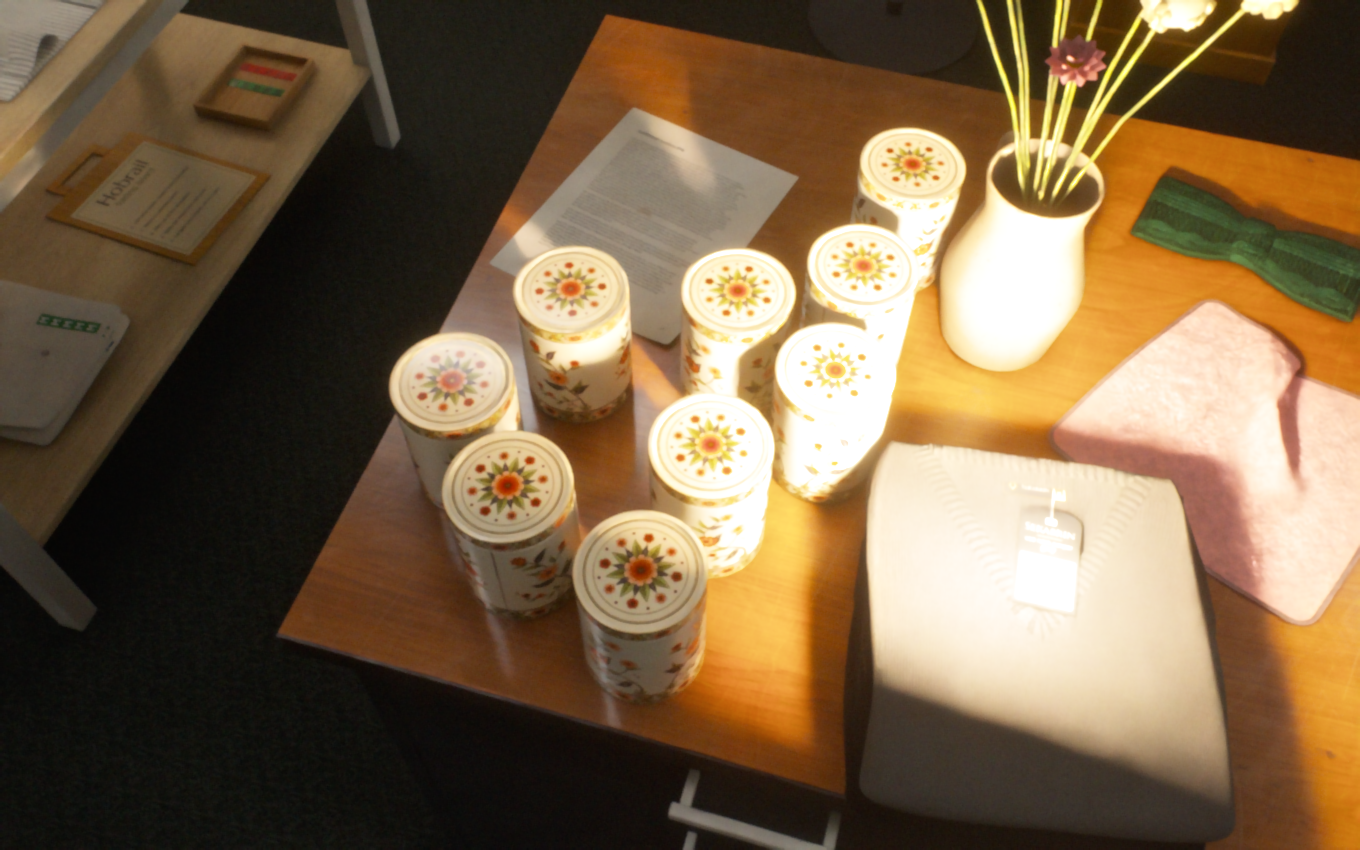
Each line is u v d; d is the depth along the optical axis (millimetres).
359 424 2165
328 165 2557
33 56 1561
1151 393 1117
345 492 2080
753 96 1356
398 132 2597
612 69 1378
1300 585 1002
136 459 2110
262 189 2204
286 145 2274
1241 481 1060
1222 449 1081
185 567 1988
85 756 1801
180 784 1779
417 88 2710
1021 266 1018
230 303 2325
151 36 1758
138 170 2217
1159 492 947
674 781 1070
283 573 1986
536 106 2685
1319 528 1035
